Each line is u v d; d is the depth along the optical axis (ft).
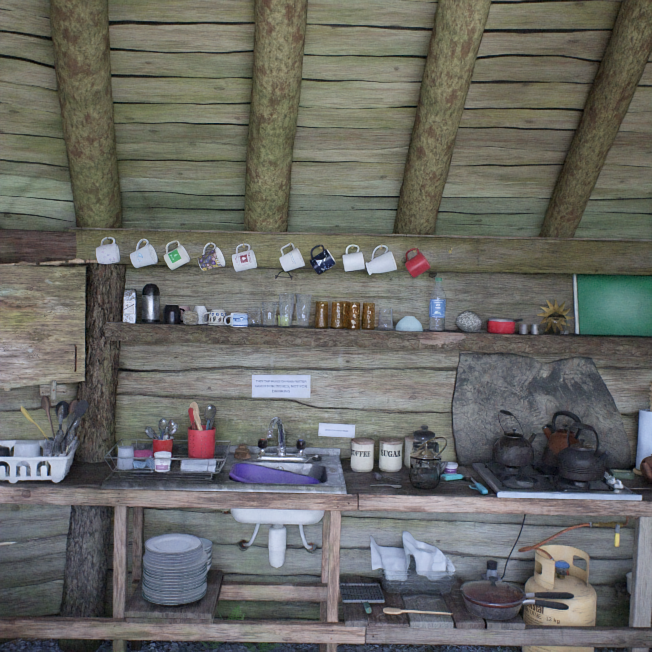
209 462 11.463
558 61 9.946
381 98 10.519
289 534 13.010
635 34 8.860
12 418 12.333
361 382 12.869
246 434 12.873
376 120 10.897
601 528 13.200
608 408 12.807
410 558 13.106
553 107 10.687
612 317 12.619
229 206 12.707
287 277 12.206
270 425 11.902
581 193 11.546
